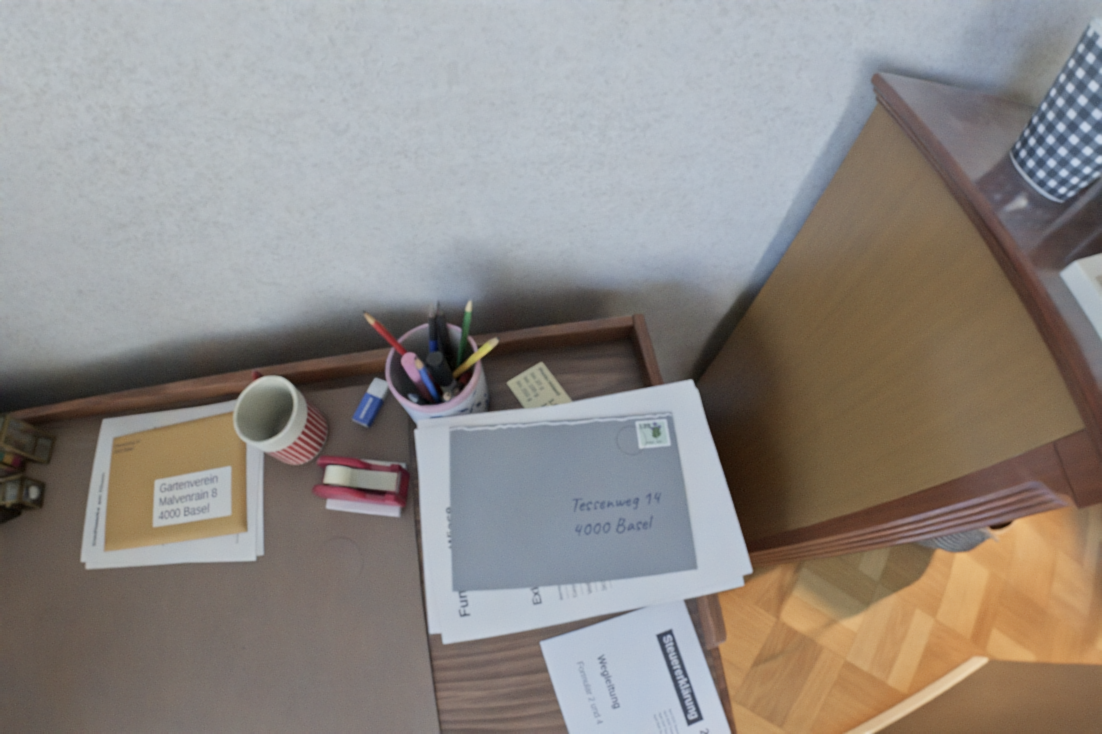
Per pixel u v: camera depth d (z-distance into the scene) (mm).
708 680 437
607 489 444
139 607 424
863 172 396
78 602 413
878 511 440
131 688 380
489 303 657
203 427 525
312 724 394
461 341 491
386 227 485
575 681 435
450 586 399
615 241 581
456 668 437
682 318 795
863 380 450
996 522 315
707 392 887
